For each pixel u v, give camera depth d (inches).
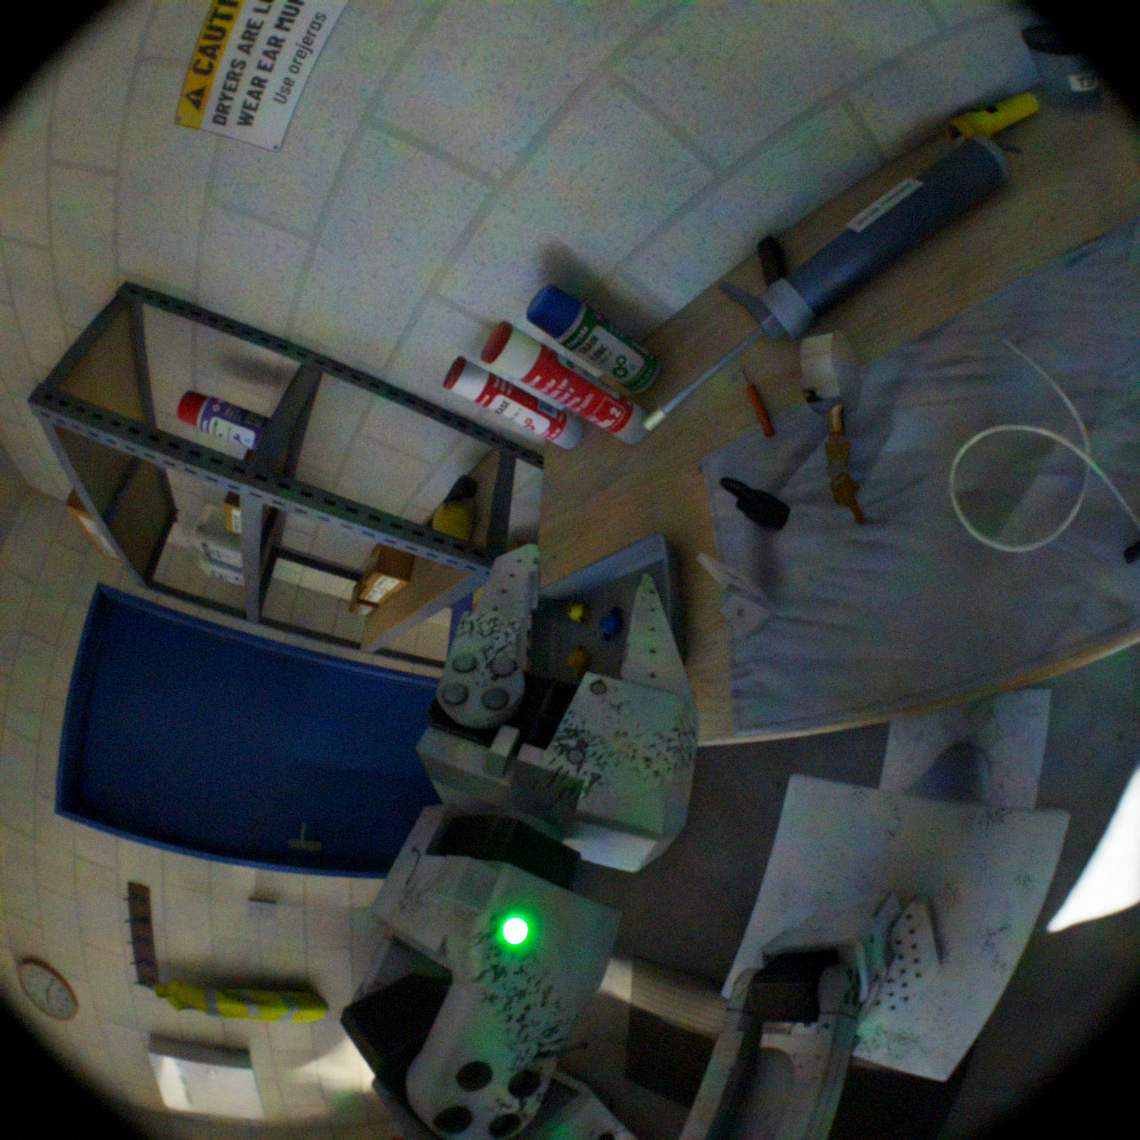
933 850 6.22
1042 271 6.59
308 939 44.36
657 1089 29.30
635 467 22.19
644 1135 24.49
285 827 55.16
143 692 47.32
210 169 12.11
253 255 17.98
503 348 17.41
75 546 40.88
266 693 62.10
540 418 26.11
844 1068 2.34
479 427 33.13
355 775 66.87
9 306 11.67
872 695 10.04
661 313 23.65
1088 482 5.83
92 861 27.07
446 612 75.76
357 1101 29.44
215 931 35.55
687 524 18.12
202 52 5.65
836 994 3.31
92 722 39.01
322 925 47.01
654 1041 34.75
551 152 15.04
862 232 11.20
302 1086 26.32
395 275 21.08
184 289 18.57
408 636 77.50
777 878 9.01
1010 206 7.15
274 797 56.17
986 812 5.59
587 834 3.33
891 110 9.49
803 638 12.43
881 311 12.35
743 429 16.96
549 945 2.19
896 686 9.55
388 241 19.00
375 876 56.46
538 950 2.13
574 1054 41.66
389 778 70.58
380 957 2.65
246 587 35.74
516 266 21.08
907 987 4.52
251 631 59.19
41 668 31.95
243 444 24.79
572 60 10.68
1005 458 8.12
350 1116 26.24
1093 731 16.46
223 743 54.02
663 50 9.89
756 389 16.66
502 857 2.90
